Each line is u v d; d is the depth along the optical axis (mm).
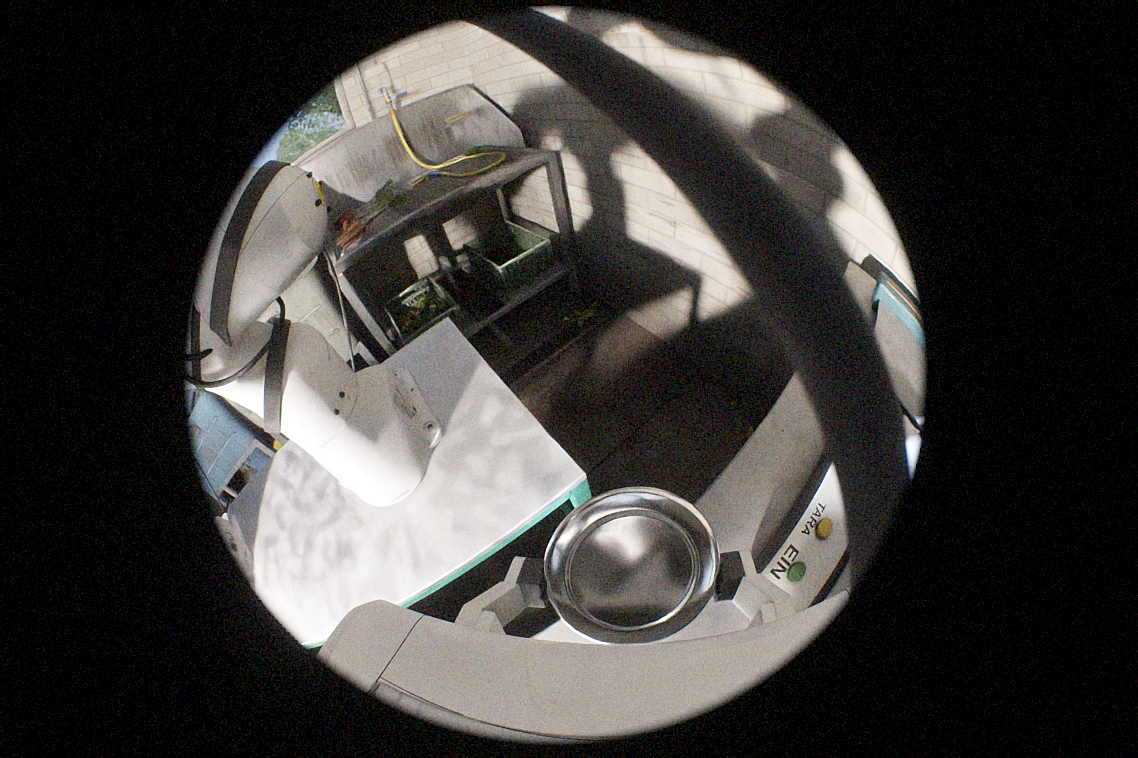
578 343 1660
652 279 1363
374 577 315
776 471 316
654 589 102
